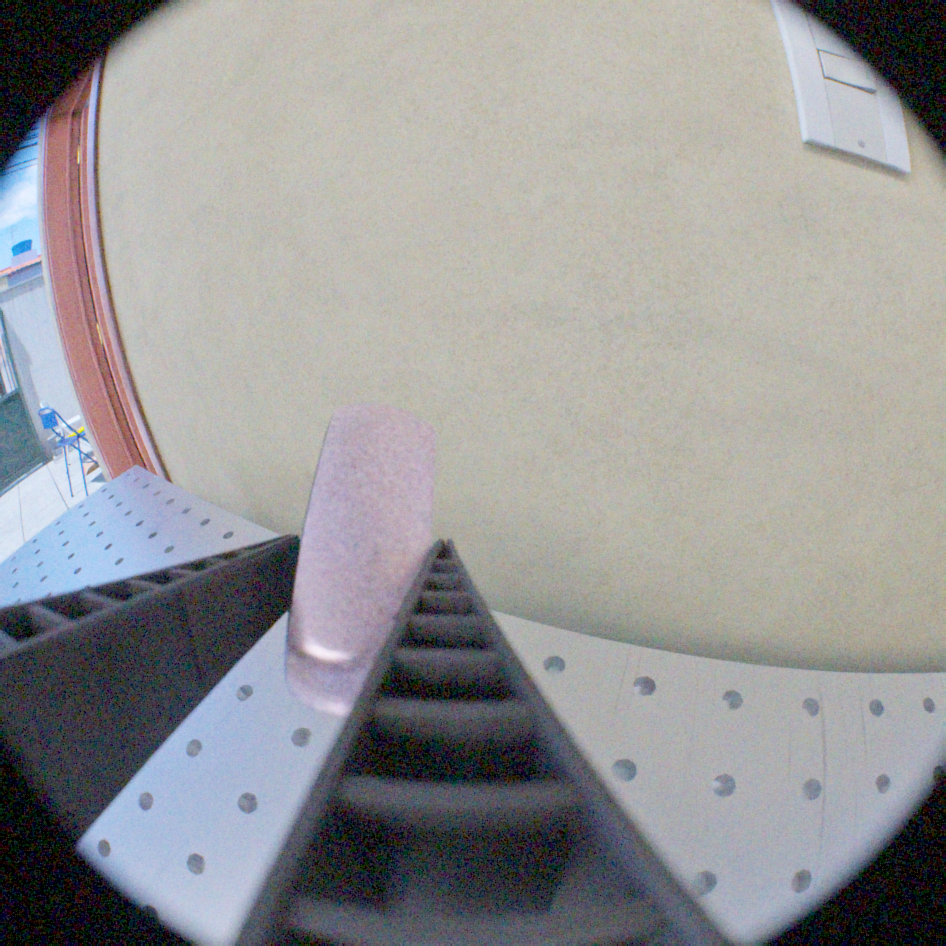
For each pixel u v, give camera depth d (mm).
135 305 487
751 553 264
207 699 174
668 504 278
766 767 117
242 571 74
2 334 2056
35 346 2563
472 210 233
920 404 151
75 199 705
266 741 156
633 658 193
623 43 133
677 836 103
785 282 172
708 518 268
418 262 268
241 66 212
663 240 195
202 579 61
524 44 154
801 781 103
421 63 181
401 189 242
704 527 273
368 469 105
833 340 172
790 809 93
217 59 210
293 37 185
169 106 261
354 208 263
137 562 285
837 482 207
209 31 187
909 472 172
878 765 86
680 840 101
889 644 225
